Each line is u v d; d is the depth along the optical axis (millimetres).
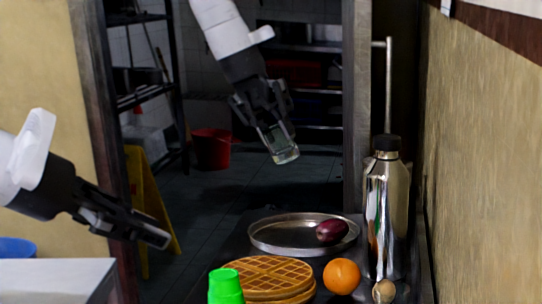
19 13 2325
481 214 614
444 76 1099
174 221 4033
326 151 5951
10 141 683
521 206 427
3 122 2472
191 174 4985
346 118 2184
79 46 2370
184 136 4828
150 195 3334
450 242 919
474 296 650
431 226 1348
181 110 4749
